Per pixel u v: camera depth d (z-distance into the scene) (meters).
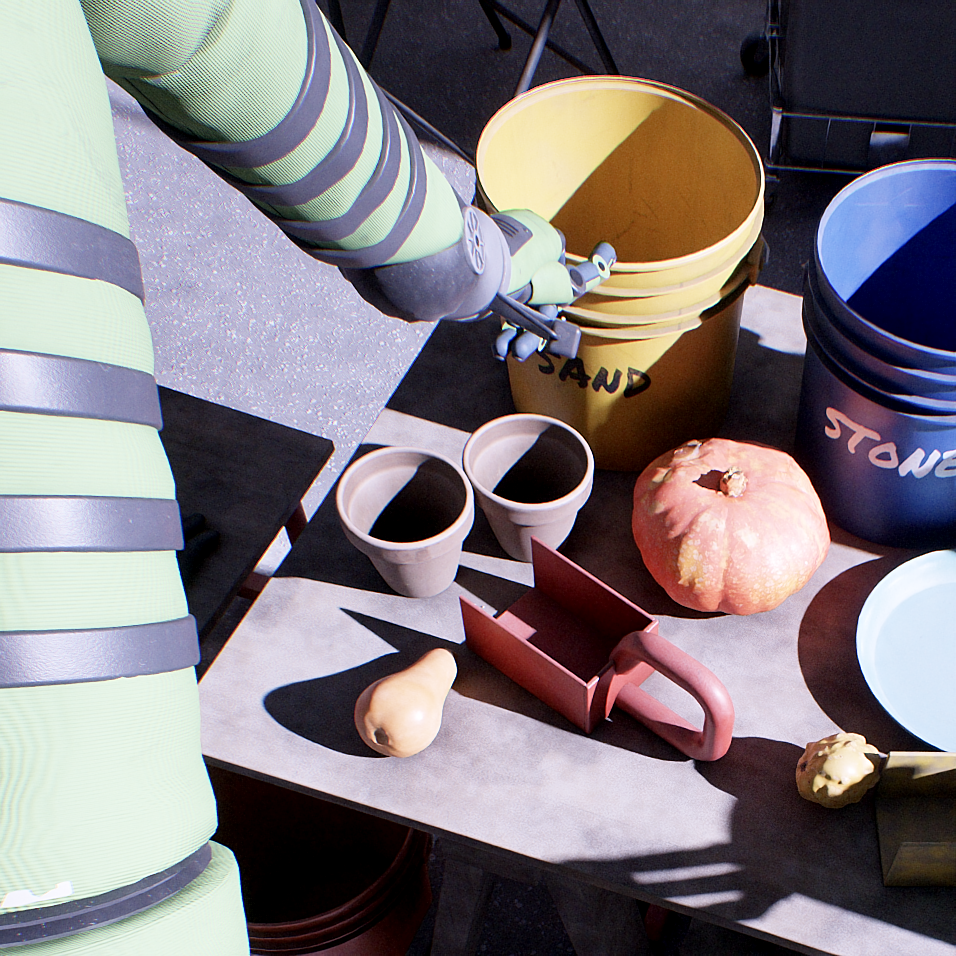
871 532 1.216
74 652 0.365
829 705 1.124
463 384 1.293
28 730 0.364
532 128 1.166
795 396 1.325
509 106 1.137
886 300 1.251
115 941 0.382
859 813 1.068
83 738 0.371
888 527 1.204
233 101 0.504
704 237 1.253
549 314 0.940
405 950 1.681
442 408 1.273
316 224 0.597
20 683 0.358
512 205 1.193
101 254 0.367
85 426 0.363
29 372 0.349
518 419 1.139
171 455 1.661
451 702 1.093
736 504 1.106
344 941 1.517
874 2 2.418
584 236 1.278
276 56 0.501
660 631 1.152
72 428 0.360
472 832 1.029
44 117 0.349
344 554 1.167
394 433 1.250
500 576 1.170
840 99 2.564
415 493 1.135
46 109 0.350
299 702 1.080
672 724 1.072
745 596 1.107
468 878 1.258
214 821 0.422
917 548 1.226
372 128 0.582
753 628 1.163
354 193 0.589
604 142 1.209
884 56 2.495
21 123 0.345
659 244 1.288
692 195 1.231
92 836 0.375
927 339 1.290
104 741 0.376
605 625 1.125
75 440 0.362
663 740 1.091
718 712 0.999
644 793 1.061
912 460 1.126
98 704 0.372
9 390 0.346
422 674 1.047
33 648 0.359
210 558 1.581
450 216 0.677
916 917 1.022
